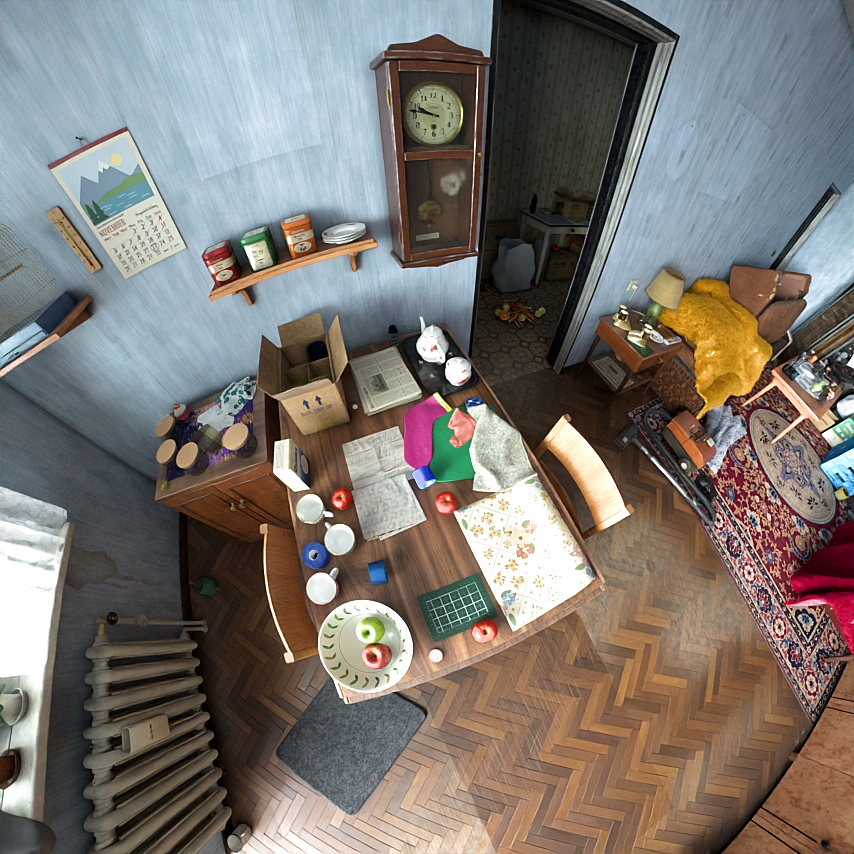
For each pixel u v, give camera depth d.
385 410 1.022
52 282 0.447
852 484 1.139
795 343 2.023
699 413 1.518
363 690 0.487
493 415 0.964
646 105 0.620
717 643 0.941
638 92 0.614
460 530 0.781
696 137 0.715
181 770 0.516
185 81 0.307
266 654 1.112
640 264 1.382
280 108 0.447
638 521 1.432
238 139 0.467
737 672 0.820
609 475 0.756
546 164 2.104
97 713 0.417
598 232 1.229
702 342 1.361
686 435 1.491
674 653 0.974
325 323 1.087
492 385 2.052
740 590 1.067
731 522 1.318
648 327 1.415
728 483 1.477
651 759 0.691
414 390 1.041
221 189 0.550
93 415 0.837
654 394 1.974
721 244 1.416
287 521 1.343
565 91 1.489
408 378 1.075
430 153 0.591
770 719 0.628
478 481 0.848
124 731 0.435
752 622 0.947
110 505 0.939
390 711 0.967
